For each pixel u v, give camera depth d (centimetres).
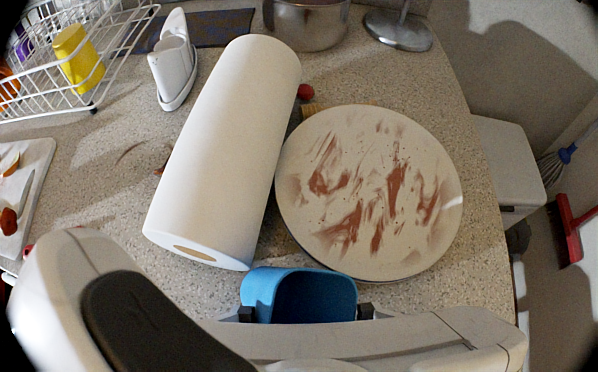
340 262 26.3
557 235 80.9
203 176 21.3
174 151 23.7
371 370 9.8
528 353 86.8
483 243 31.0
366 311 17.4
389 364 10.1
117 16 51.5
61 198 29.3
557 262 84.3
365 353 10.8
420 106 41.0
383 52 46.8
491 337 9.7
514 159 72.8
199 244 19.4
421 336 11.6
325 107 37.3
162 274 26.8
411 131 34.7
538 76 66.2
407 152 34.0
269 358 10.6
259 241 29.6
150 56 29.1
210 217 20.4
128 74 40.9
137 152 33.6
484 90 75.6
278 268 20.6
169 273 27.0
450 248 30.5
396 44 47.1
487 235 31.6
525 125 86.3
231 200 21.7
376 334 12.4
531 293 96.8
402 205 30.7
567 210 77.1
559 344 70.1
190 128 23.9
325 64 43.7
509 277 28.9
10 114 33.3
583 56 54.1
